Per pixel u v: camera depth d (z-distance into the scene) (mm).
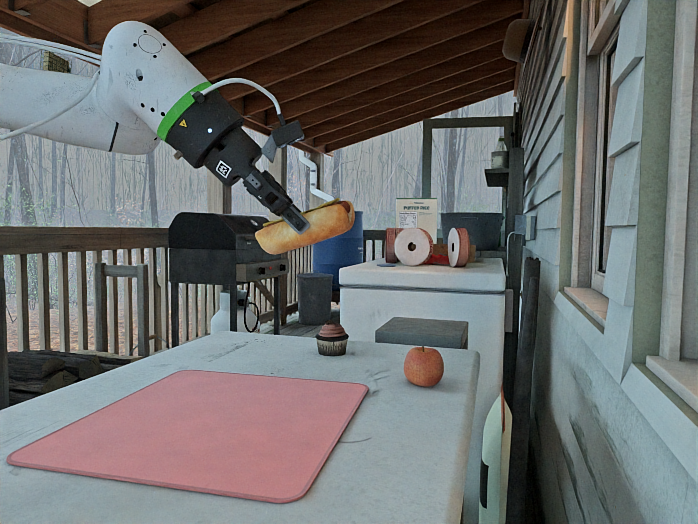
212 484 467
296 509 432
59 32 2365
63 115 697
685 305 665
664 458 544
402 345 1049
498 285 1533
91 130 721
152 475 482
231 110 675
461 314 1571
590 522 903
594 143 1467
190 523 410
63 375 1949
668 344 655
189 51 2842
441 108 5597
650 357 668
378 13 3309
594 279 1423
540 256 2042
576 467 1077
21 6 2127
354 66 3790
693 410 515
